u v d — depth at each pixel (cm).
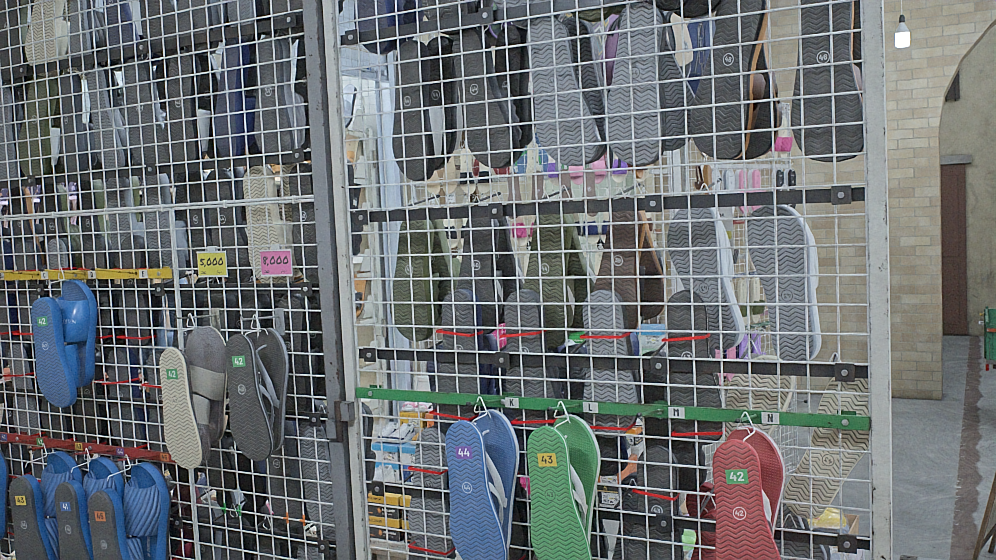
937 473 598.2
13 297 267.1
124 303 239.3
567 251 178.7
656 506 176.7
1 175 262.0
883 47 148.6
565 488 167.4
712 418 167.2
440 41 201.6
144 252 237.7
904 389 818.7
